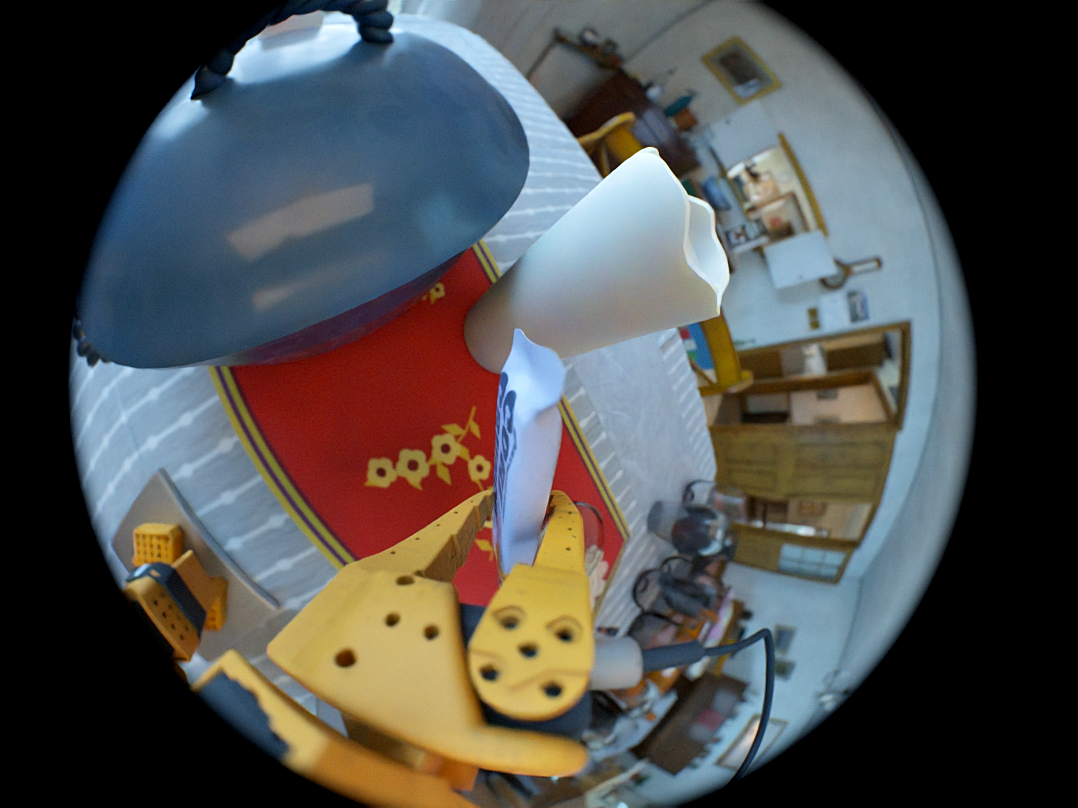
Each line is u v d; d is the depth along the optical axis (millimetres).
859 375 1384
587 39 677
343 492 161
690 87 834
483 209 112
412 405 201
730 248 1220
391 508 180
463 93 84
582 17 521
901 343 583
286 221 53
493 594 215
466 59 272
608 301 102
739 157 946
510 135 119
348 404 173
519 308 145
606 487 318
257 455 128
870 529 926
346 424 170
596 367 328
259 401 133
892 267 475
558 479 275
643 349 401
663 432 414
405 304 145
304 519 140
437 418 211
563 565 57
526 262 134
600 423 323
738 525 2585
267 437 134
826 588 1296
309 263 65
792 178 2184
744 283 1457
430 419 208
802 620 1230
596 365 328
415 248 92
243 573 98
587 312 114
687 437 474
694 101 896
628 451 350
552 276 115
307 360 157
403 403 197
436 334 218
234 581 87
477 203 109
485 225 114
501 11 412
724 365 662
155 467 68
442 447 210
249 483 121
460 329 231
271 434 136
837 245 773
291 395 148
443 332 222
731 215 1262
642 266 81
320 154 51
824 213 743
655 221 68
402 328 202
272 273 57
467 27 477
